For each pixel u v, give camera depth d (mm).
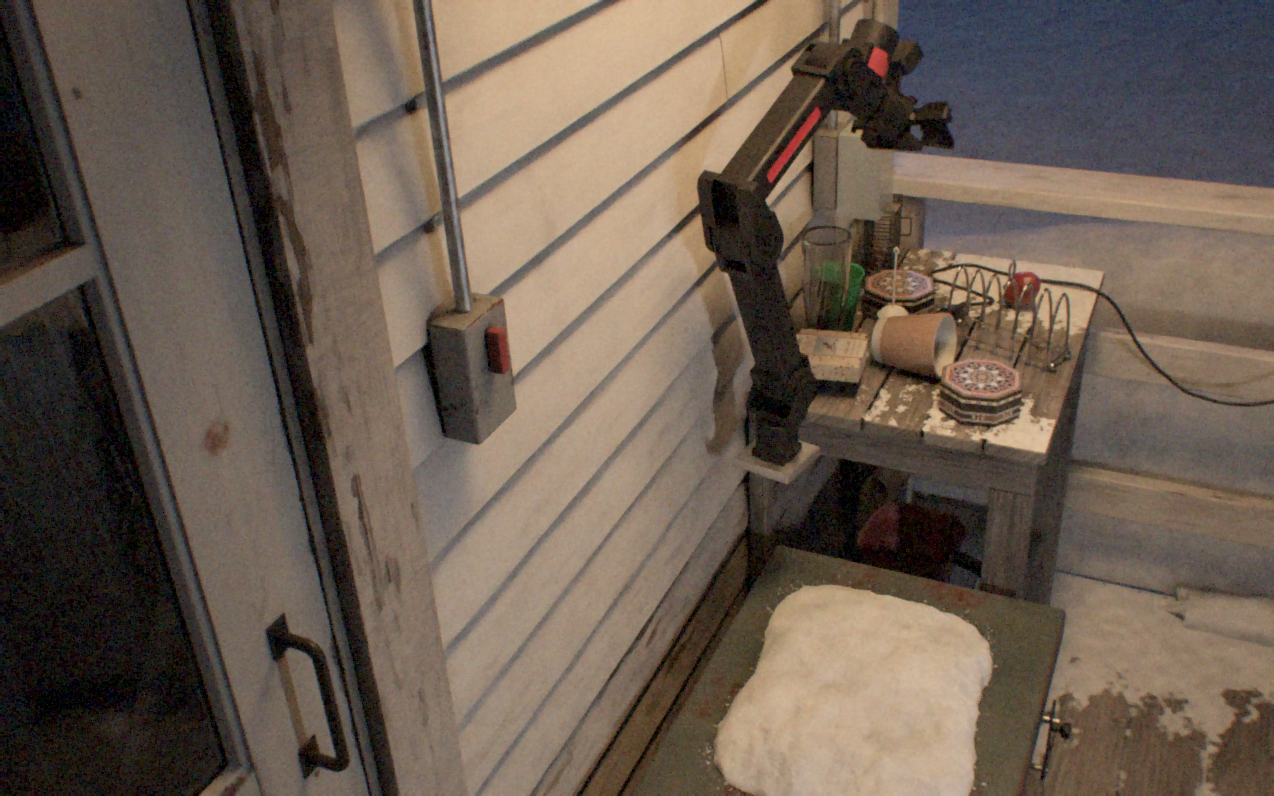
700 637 1981
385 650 1099
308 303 923
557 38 1257
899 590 1846
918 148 1797
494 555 1306
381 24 989
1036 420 1866
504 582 1355
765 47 1796
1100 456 2704
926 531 2273
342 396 980
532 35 1195
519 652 1414
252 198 876
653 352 1614
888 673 1651
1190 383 2377
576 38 1289
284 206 881
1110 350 2412
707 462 1865
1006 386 1856
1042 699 1643
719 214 1590
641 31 1419
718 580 2031
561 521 1457
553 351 1364
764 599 1843
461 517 1226
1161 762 2299
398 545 1089
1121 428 2688
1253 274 2650
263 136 850
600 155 1377
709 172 1535
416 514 1108
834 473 2643
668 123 1528
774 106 1569
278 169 869
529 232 1256
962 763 1540
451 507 1209
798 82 1578
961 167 2398
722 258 1583
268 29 837
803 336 1994
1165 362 2378
